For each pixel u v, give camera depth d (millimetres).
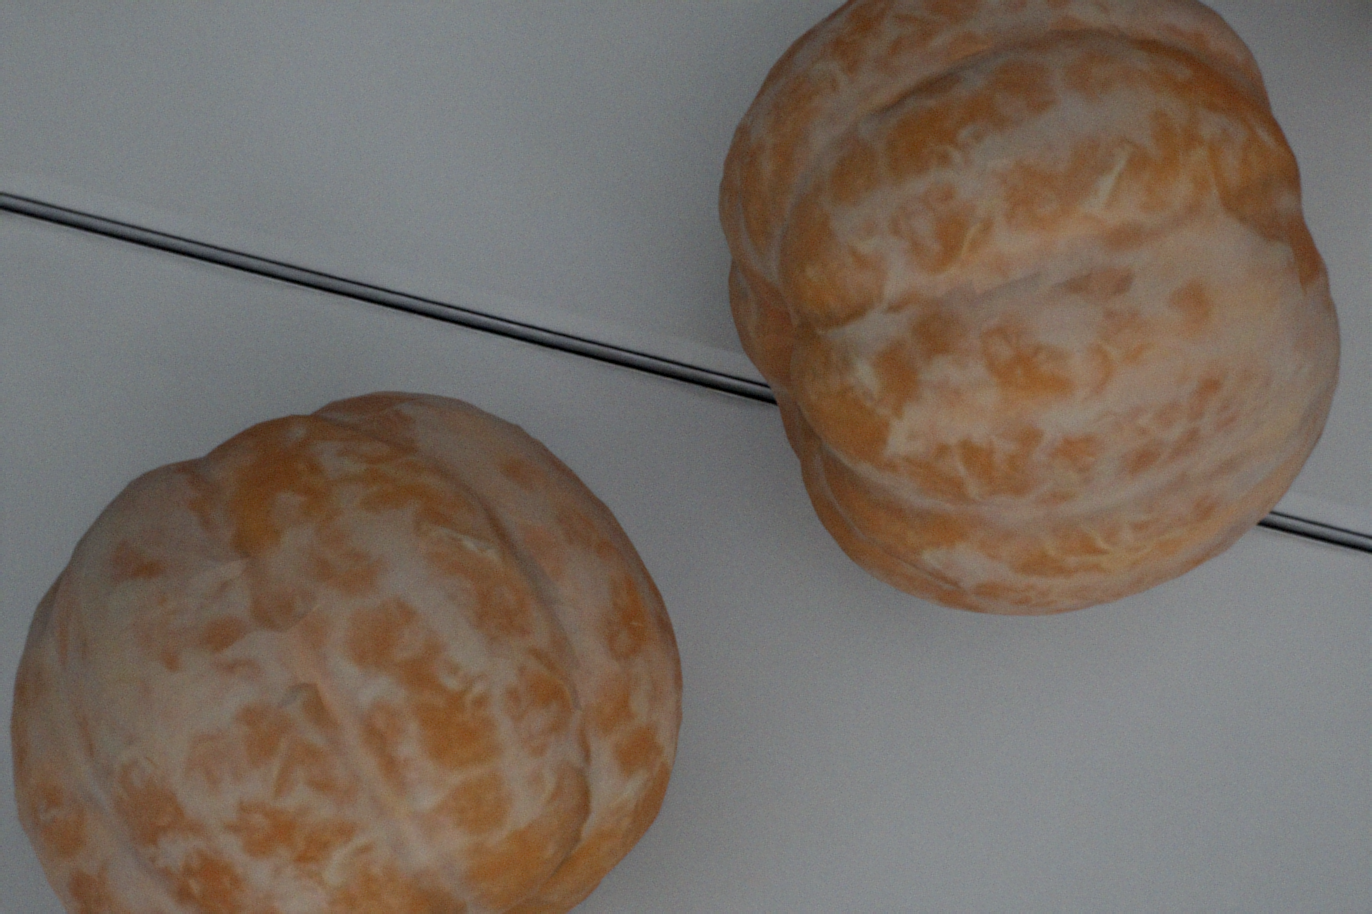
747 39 424
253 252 419
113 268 418
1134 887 411
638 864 410
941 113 360
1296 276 368
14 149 420
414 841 348
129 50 422
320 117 422
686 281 420
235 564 352
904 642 414
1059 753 413
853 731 412
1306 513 418
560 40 424
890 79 366
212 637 348
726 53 424
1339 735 414
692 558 415
